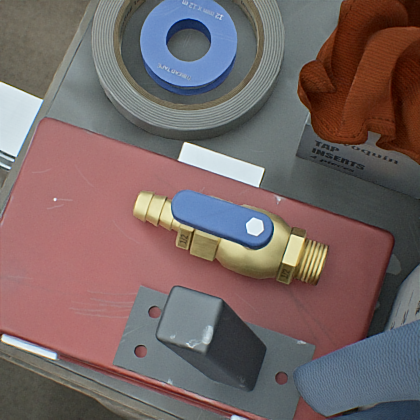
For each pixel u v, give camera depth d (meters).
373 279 0.577
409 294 0.545
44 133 0.593
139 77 0.650
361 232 0.582
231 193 0.586
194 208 0.535
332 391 0.382
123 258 0.578
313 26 0.658
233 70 0.652
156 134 0.641
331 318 0.572
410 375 0.349
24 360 0.620
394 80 0.576
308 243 0.557
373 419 0.417
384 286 0.625
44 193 0.586
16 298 0.574
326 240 0.581
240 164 0.599
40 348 0.577
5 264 0.577
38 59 1.625
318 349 0.569
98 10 0.639
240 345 0.508
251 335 0.522
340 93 0.579
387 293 0.624
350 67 0.576
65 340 0.569
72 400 1.519
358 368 0.369
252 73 0.631
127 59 0.653
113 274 0.577
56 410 1.516
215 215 0.535
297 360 0.564
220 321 0.468
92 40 0.635
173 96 0.648
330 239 0.581
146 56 0.637
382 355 0.360
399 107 0.577
